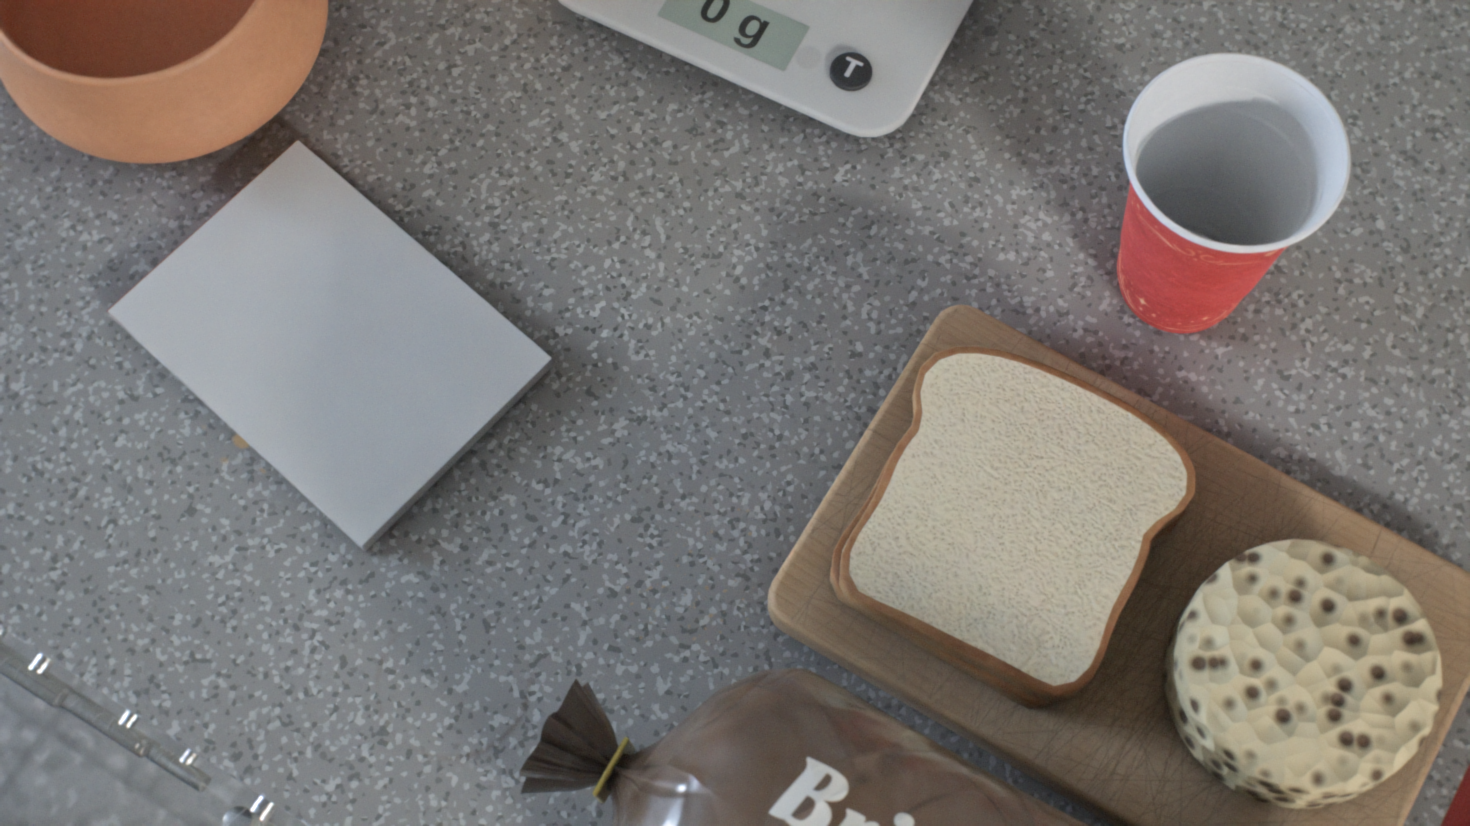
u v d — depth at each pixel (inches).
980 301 30.25
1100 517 27.13
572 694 24.92
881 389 29.72
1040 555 26.93
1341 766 25.36
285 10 29.99
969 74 31.74
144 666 28.20
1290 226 27.86
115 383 29.84
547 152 31.27
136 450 29.43
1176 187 29.63
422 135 31.40
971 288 30.33
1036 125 31.38
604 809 27.40
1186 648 26.02
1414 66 31.74
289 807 27.44
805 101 30.77
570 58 31.90
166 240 30.73
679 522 28.95
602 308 30.25
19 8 31.56
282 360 29.61
